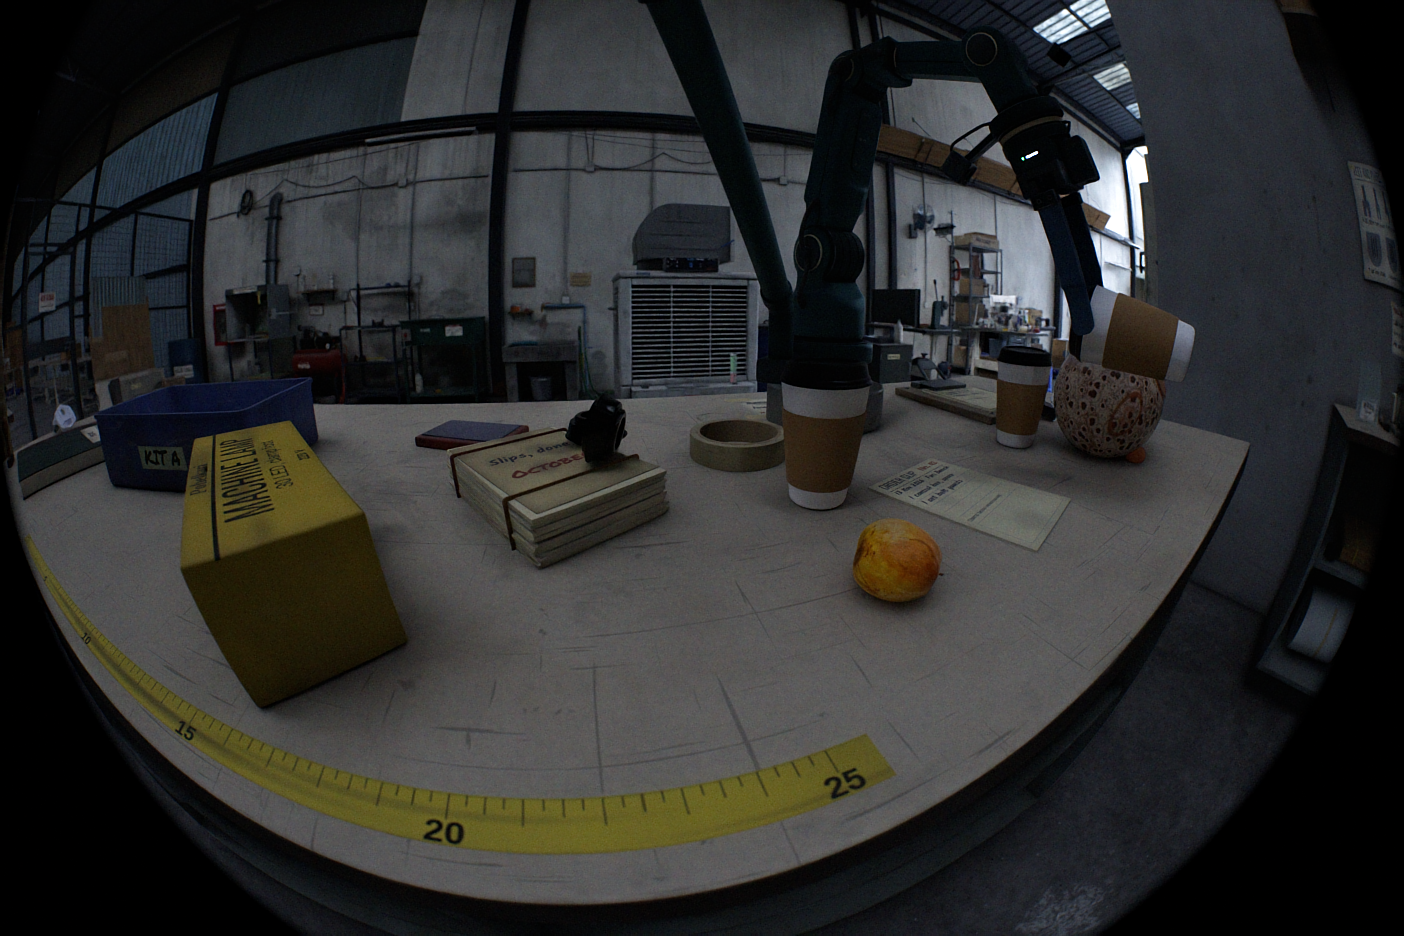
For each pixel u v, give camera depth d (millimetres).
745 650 161
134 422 147
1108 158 7375
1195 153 825
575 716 120
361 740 80
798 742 109
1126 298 222
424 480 317
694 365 3405
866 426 469
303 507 120
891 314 5044
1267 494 548
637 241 3553
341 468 312
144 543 101
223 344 3368
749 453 370
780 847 67
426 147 4087
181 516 152
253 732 54
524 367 4735
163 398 241
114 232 2258
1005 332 4707
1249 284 686
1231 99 546
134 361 2057
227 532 86
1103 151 7282
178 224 2957
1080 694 92
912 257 5853
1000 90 253
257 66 3014
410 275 4242
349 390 4075
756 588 208
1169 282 1083
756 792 89
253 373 3728
